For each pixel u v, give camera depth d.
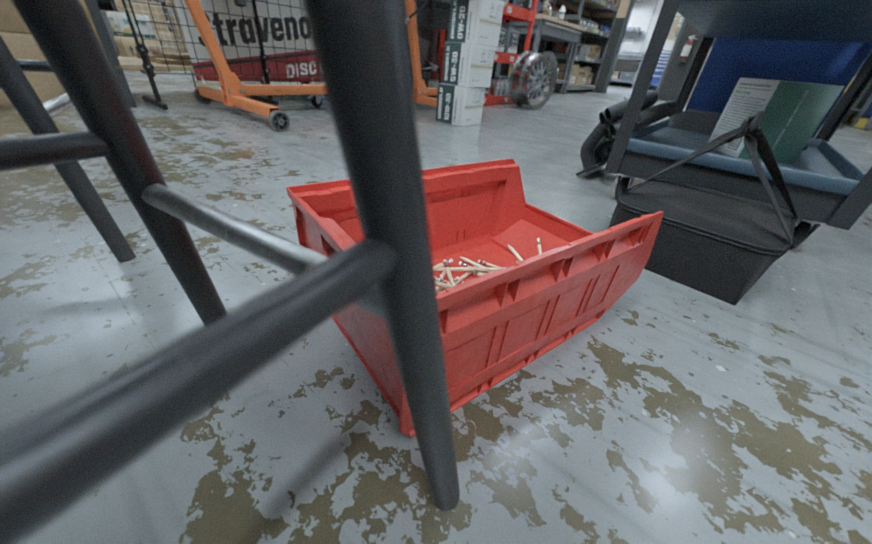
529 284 0.373
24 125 1.335
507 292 0.355
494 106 3.196
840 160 0.996
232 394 0.402
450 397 0.377
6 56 0.457
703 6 0.833
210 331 0.090
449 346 0.320
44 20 0.202
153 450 0.341
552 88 3.295
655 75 9.600
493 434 0.385
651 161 0.970
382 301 0.169
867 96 4.650
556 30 4.487
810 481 0.367
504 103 3.431
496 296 0.345
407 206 0.135
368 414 0.394
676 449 0.387
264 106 1.577
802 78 1.354
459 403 0.411
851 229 1.065
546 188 1.176
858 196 0.735
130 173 0.271
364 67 0.104
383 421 0.388
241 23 1.985
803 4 0.723
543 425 0.399
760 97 0.943
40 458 0.062
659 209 0.708
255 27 2.043
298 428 0.373
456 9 1.914
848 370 0.520
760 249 0.589
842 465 0.386
